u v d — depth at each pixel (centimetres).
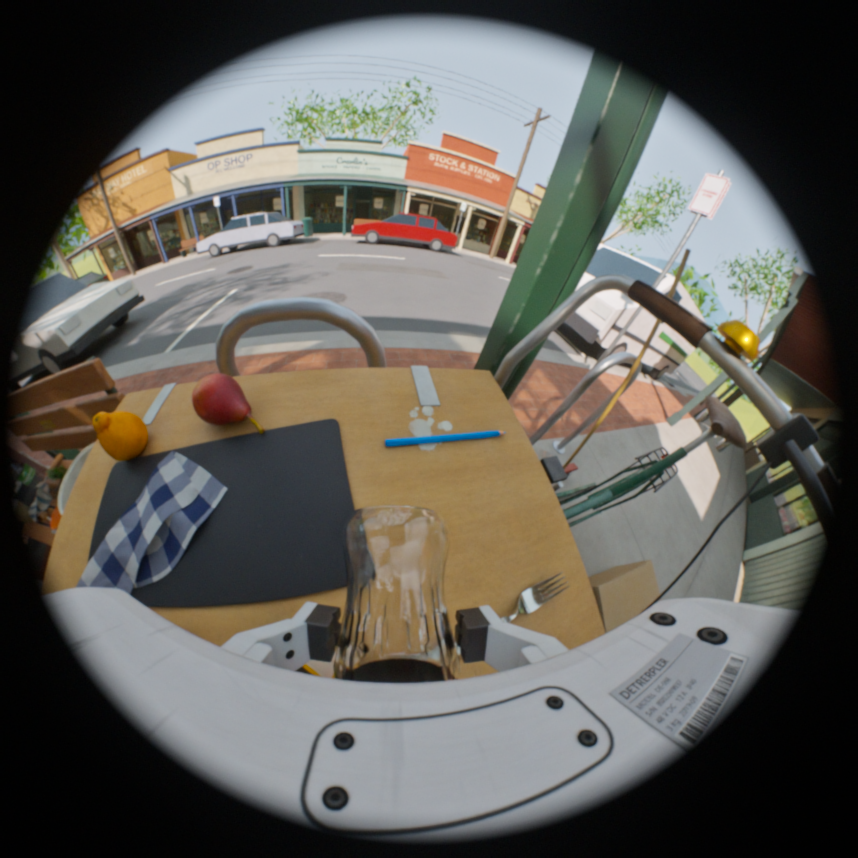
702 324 10.9
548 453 129.5
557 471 62.6
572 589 17.1
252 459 19.7
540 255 31.0
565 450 134.5
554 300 38.6
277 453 20.9
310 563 15.3
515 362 33.8
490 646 5.2
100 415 9.4
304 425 23.9
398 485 22.1
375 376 32.0
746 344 6.7
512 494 23.8
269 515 16.8
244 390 25.6
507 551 19.4
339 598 14.3
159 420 18.9
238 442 20.4
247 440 20.9
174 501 13.2
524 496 23.8
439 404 30.4
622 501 58.5
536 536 20.8
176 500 13.5
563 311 26.5
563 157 16.9
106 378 16.9
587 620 14.8
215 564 12.4
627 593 54.6
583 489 73.7
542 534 21.1
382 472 22.7
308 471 20.6
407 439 24.9
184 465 16.6
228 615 10.4
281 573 14.1
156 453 16.0
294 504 18.2
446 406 30.7
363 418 26.7
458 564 18.0
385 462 23.5
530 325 43.9
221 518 15.1
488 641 5.4
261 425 22.9
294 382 28.3
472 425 29.4
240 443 20.4
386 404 28.9
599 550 91.1
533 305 39.4
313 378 29.5
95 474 10.5
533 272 34.0
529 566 18.6
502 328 47.4
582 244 27.5
